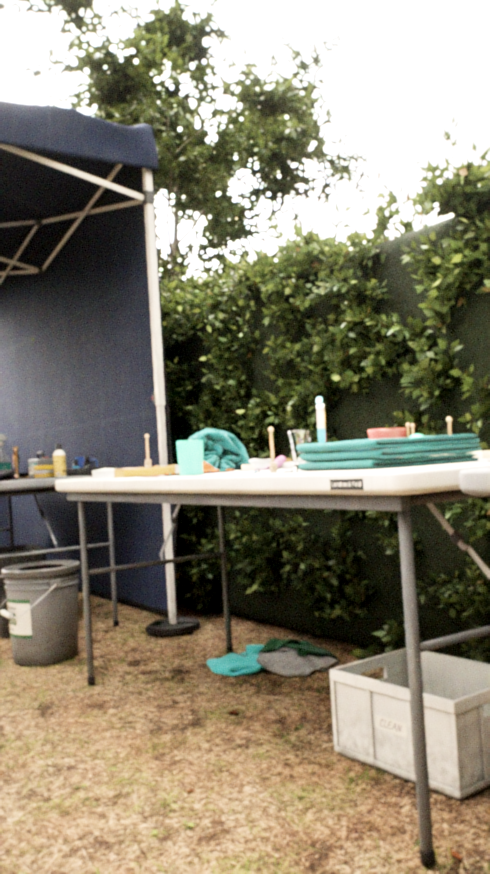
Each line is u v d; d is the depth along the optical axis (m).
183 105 17.655
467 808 1.693
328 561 3.100
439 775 1.758
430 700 1.765
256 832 1.644
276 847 1.560
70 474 3.884
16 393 5.536
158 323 3.666
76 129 3.473
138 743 2.209
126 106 15.658
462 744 1.731
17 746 2.245
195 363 3.967
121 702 2.594
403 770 1.840
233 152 18.148
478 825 1.612
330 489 1.553
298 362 3.138
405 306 2.770
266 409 3.387
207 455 2.532
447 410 2.625
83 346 4.487
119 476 2.509
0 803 1.864
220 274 3.335
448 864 1.462
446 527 1.789
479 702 1.766
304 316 3.218
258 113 15.117
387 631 2.900
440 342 2.522
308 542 3.262
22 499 5.504
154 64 15.096
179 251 18.814
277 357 3.278
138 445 3.928
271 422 3.439
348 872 1.466
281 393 3.186
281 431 3.410
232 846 1.588
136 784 1.923
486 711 1.994
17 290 5.436
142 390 3.867
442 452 1.728
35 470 3.984
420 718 1.467
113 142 3.568
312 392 3.027
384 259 2.850
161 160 16.278
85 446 4.510
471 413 2.541
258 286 3.436
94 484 2.547
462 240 2.459
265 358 3.492
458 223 2.570
